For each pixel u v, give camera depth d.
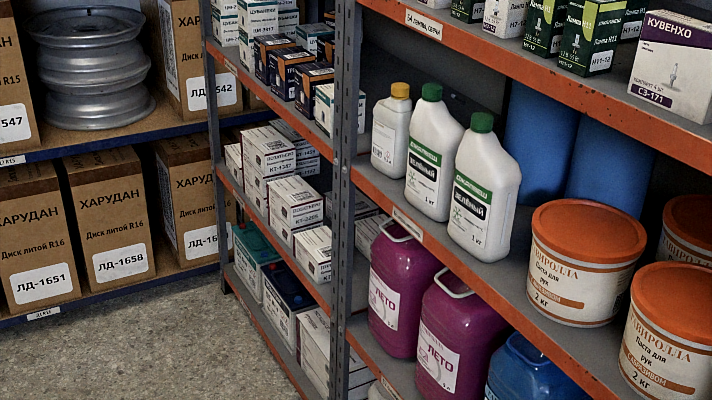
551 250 0.946
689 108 0.721
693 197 1.061
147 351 2.276
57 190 2.141
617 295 0.964
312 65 1.592
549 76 0.856
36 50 2.187
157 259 2.552
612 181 1.101
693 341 0.787
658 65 0.742
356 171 1.382
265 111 2.361
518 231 1.202
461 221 1.127
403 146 1.314
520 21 0.952
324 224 1.990
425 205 1.221
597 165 1.102
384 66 1.917
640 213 1.158
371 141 1.497
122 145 2.168
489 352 1.295
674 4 1.151
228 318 2.431
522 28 0.960
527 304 1.028
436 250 1.180
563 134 1.203
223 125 2.307
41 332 2.338
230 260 2.573
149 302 2.493
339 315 1.617
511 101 1.237
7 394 2.096
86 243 2.273
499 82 1.648
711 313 0.822
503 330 1.287
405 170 1.344
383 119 1.309
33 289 2.253
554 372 1.114
